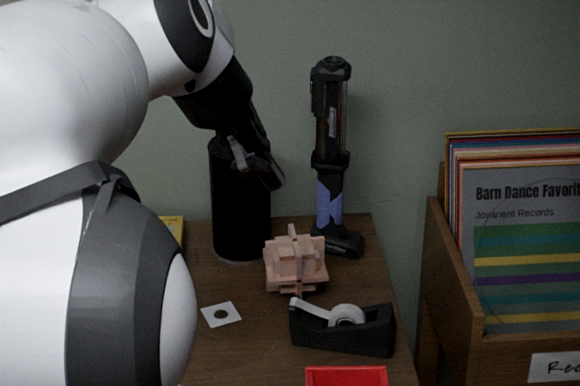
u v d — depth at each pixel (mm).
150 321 411
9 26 472
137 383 410
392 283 1817
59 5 528
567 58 1597
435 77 1596
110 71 510
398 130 1644
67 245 418
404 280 1815
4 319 402
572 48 1589
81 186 436
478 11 1541
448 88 1609
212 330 1440
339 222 1577
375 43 1556
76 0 559
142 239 426
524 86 1619
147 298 412
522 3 1540
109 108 501
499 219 1559
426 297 1757
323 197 1553
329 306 1489
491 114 1642
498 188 1548
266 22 1522
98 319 402
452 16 1542
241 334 1432
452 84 1606
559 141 1622
